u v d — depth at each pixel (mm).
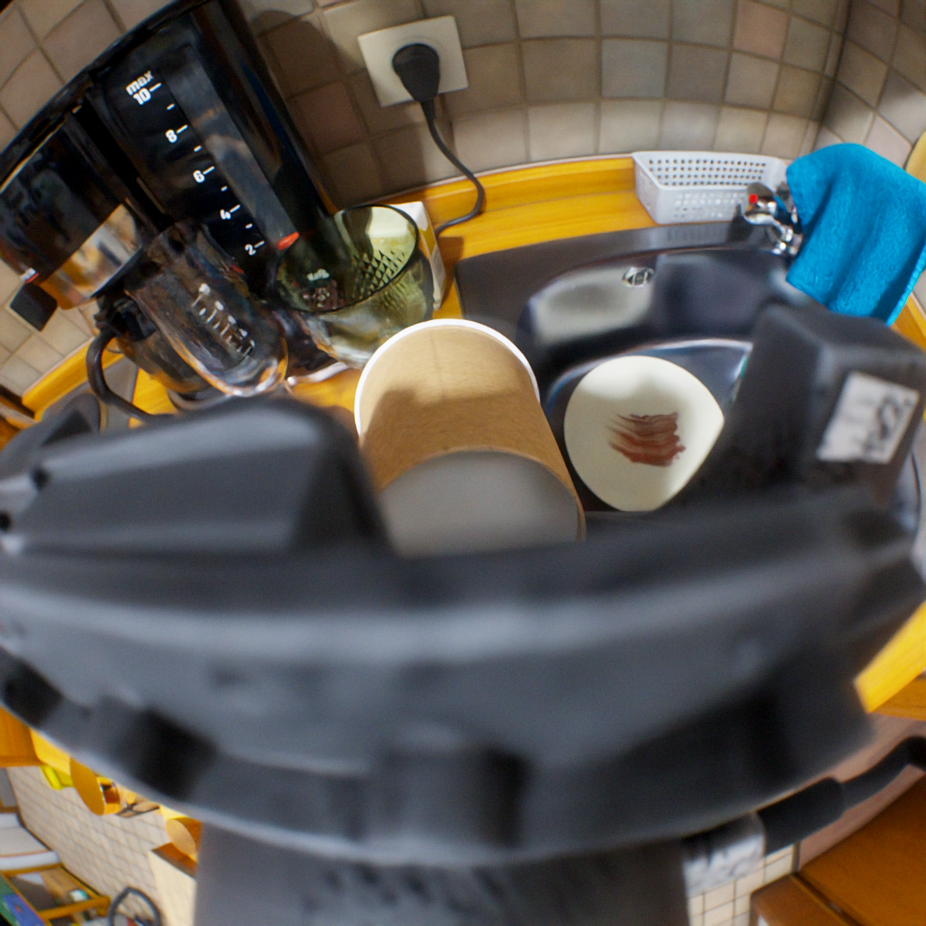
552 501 120
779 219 301
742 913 610
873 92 178
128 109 108
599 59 271
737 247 370
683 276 407
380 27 220
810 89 251
